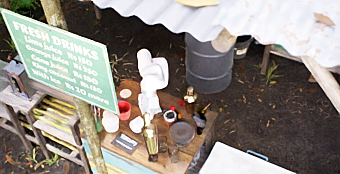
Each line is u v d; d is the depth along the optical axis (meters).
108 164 2.859
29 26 1.995
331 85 1.338
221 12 1.124
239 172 2.747
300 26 1.075
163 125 2.770
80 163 3.420
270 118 3.890
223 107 3.996
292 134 3.764
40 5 5.118
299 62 4.353
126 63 4.436
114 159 2.749
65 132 3.179
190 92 2.666
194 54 3.799
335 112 3.909
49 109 3.313
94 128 2.553
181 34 4.709
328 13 1.098
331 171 3.504
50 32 1.941
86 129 2.528
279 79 4.207
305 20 1.098
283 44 1.008
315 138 3.726
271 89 4.123
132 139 2.697
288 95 4.065
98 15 4.890
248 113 3.938
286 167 3.545
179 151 2.632
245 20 1.103
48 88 3.101
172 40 4.648
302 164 3.558
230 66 3.989
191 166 3.047
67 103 3.346
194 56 3.818
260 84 4.172
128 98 2.936
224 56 3.784
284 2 1.158
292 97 4.047
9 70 3.021
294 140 3.721
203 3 1.128
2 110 3.489
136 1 1.170
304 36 1.052
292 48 1.017
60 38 1.935
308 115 3.897
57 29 1.895
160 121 2.793
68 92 2.275
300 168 3.533
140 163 2.592
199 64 3.852
